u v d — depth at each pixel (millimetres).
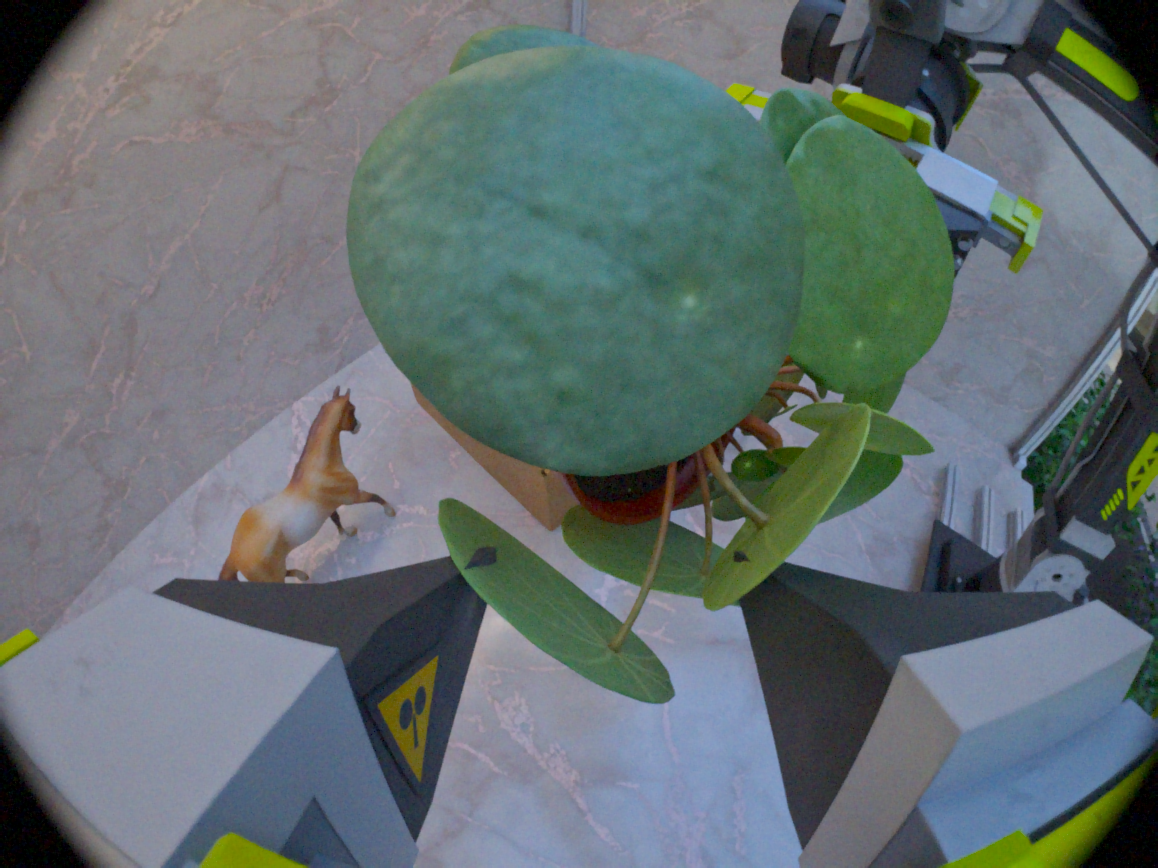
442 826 263
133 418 350
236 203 354
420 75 438
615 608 398
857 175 75
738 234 63
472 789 287
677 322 66
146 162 246
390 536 435
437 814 269
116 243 259
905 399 604
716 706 338
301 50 306
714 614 395
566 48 55
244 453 492
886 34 128
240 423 488
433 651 59
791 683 57
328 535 429
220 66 250
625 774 301
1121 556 1021
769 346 70
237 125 305
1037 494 872
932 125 139
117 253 265
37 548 261
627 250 62
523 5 470
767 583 73
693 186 60
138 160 237
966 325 503
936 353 562
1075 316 368
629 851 257
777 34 421
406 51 401
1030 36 92
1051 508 254
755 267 66
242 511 437
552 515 424
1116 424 184
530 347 63
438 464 497
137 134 222
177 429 408
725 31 457
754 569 76
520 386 64
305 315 504
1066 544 224
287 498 319
